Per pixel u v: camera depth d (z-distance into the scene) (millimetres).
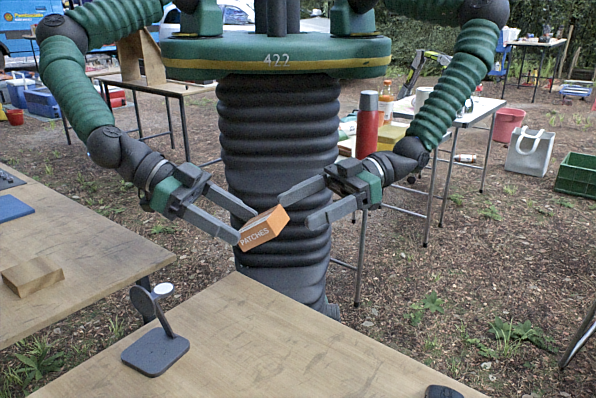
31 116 5560
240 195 1116
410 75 3201
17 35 8541
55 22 820
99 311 2014
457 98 799
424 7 884
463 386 673
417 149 798
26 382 1621
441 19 885
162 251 1044
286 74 1041
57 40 808
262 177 1123
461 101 804
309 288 1178
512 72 8611
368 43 984
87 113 721
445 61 2912
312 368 707
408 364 715
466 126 2434
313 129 1102
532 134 3627
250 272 1191
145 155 707
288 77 1041
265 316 825
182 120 3090
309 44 942
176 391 665
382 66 1035
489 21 800
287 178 1121
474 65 793
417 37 9348
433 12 876
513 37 7584
